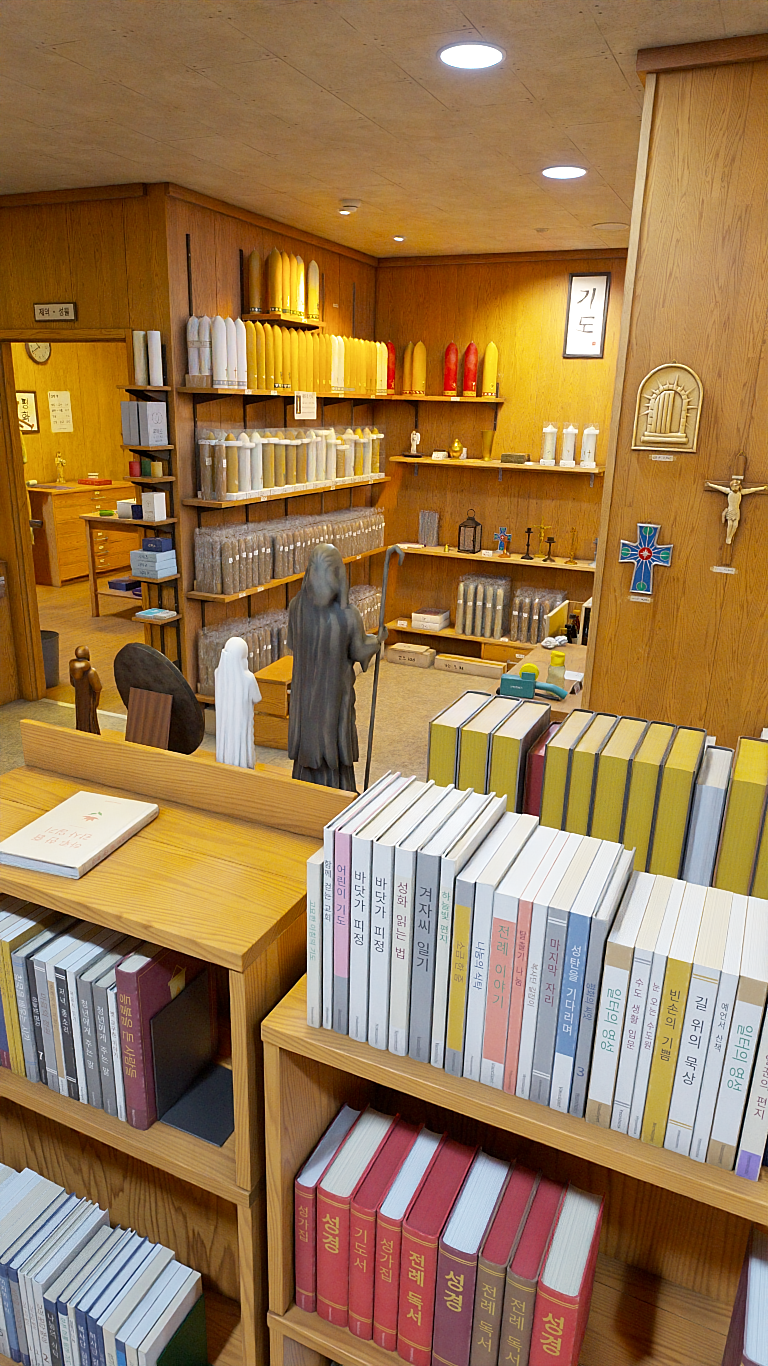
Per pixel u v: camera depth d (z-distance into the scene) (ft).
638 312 8.465
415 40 7.731
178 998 3.467
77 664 4.237
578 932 2.377
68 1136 4.974
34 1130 5.104
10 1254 4.269
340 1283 3.206
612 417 8.819
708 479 8.615
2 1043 3.690
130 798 3.921
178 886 3.230
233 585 15.203
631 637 9.368
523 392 19.139
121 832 3.503
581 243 17.112
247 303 15.541
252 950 2.906
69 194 13.787
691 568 8.914
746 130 7.700
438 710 17.641
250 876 3.311
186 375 14.199
